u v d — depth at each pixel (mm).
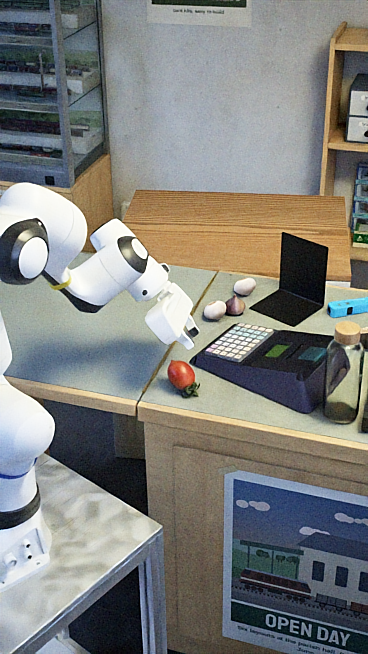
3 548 1657
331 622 2067
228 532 2033
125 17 3482
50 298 2307
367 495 1845
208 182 3718
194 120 3600
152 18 3446
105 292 1784
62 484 1918
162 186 3801
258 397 1907
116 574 1729
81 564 1717
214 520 2030
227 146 3609
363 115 3133
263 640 2178
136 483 3028
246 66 3417
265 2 3274
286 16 3273
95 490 1899
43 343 2118
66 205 1552
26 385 1975
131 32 3504
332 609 2044
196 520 2049
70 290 1745
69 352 2081
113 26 3517
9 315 2237
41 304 2281
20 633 1580
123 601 2587
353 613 2028
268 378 1890
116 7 3474
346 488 1854
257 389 1914
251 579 2085
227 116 3544
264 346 1992
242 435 1838
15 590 1666
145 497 2966
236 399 1903
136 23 3479
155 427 1959
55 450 3192
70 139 3394
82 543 1765
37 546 1712
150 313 1849
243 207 3106
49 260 1611
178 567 2150
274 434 1808
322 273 2188
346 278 2655
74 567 1711
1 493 1628
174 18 3417
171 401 1903
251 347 1990
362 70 3267
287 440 1805
